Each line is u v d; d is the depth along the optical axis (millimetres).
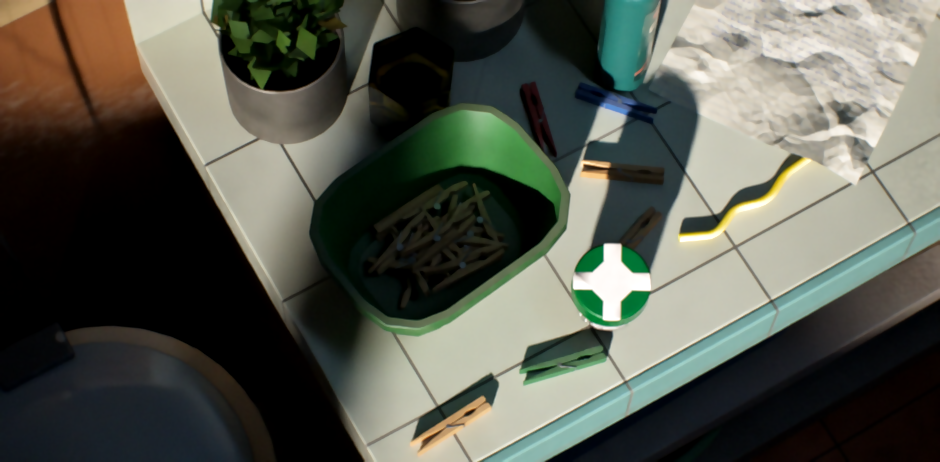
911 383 2613
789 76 1884
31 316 2256
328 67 1799
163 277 2354
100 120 1983
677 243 1813
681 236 1807
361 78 1876
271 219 1817
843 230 1821
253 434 1965
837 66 1890
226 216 1863
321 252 1706
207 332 2542
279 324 2051
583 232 1816
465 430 1738
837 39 1902
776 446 2576
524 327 1778
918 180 1843
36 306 2242
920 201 1834
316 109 1806
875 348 2579
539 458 1776
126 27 1869
